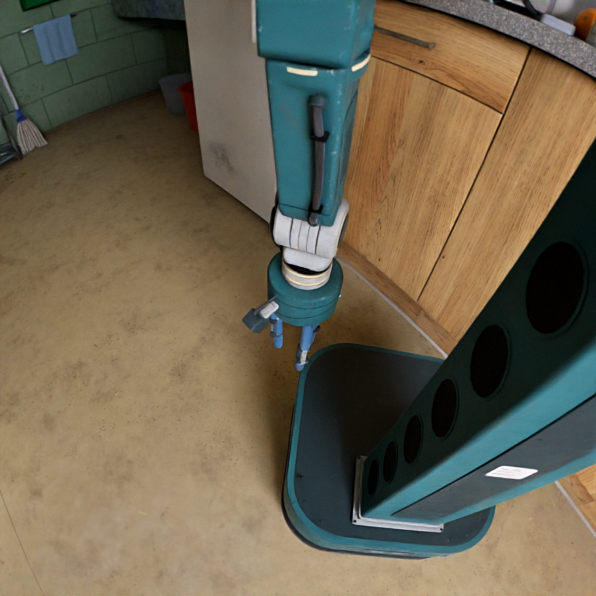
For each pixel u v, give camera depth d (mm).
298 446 698
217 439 980
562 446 249
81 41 1506
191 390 1038
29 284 1233
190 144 1655
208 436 983
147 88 2065
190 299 1176
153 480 934
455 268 798
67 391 1039
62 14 1284
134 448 968
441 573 837
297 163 247
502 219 611
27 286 1229
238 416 1007
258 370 1065
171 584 831
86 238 1330
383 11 464
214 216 1363
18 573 823
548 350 184
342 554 862
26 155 1750
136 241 1308
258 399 1028
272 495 921
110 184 1504
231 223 1342
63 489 919
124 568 843
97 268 1251
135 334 1120
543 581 813
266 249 1276
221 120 1071
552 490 917
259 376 1057
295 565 853
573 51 276
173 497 917
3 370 1073
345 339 1112
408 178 741
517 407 217
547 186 486
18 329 1142
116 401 1025
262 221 1348
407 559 775
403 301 1116
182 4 1000
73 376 1060
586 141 373
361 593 824
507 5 523
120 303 1175
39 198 1496
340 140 216
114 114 1928
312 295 432
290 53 149
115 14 1458
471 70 442
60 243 1327
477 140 540
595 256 139
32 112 1727
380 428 713
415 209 786
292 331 1122
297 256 401
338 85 165
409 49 497
